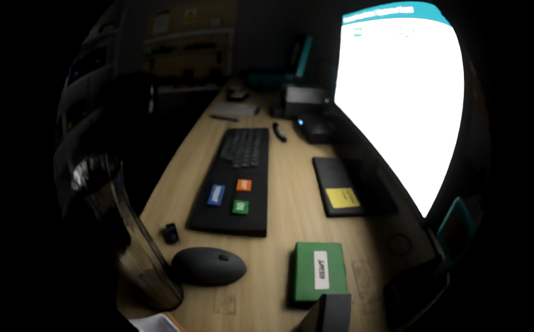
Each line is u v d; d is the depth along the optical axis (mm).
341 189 449
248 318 203
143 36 1665
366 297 226
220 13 1674
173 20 1636
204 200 390
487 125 594
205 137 661
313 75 2049
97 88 1581
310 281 245
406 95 261
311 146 653
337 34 1841
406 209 403
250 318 204
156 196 396
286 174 512
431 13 126
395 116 299
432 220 192
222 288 244
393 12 241
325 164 540
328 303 137
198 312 198
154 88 1217
